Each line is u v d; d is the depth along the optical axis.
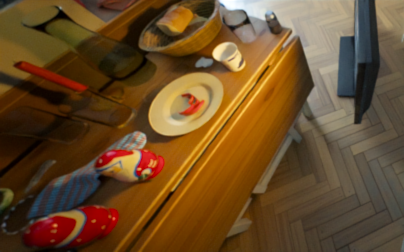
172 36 0.650
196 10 0.679
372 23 0.811
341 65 1.482
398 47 1.585
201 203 0.522
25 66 0.403
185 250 0.527
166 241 0.456
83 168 0.453
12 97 0.451
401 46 1.590
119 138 0.495
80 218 0.350
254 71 0.591
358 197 1.059
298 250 0.951
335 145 1.201
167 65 0.609
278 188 1.089
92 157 0.472
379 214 1.018
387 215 1.015
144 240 0.410
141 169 0.403
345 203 1.046
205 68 0.600
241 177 0.662
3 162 0.474
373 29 0.802
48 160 0.465
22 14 0.428
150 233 0.415
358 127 1.256
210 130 0.501
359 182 1.096
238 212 0.726
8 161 0.480
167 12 0.587
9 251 0.384
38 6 0.442
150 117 0.503
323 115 1.302
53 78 0.441
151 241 0.418
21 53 0.443
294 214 1.026
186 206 0.476
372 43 0.741
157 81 0.579
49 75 0.435
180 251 0.511
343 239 0.969
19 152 0.491
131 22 0.603
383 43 1.610
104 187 0.438
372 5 0.887
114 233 0.395
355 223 1.001
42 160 0.471
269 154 0.800
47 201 0.414
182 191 0.454
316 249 0.952
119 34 0.588
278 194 1.074
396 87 1.398
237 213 0.721
